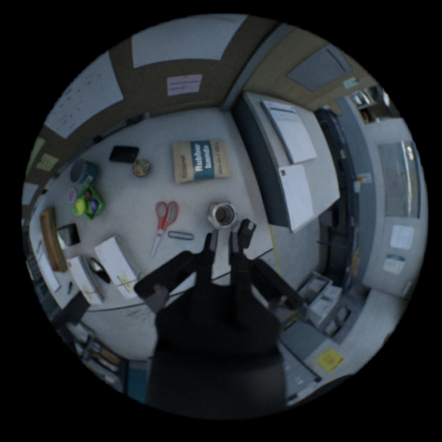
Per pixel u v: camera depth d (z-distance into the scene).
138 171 0.276
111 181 0.283
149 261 0.348
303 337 1.123
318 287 1.649
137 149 0.296
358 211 1.290
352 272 1.345
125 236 0.316
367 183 1.015
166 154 0.342
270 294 0.084
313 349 0.773
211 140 0.365
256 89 0.294
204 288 0.069
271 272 0.092
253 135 0.394
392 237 0.601
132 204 0.319
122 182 0.300
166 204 0.358
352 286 1.399
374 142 0.574
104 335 0.698
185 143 0.332
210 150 0.350
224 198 0.419
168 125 0.329
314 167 0.431
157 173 0.339
